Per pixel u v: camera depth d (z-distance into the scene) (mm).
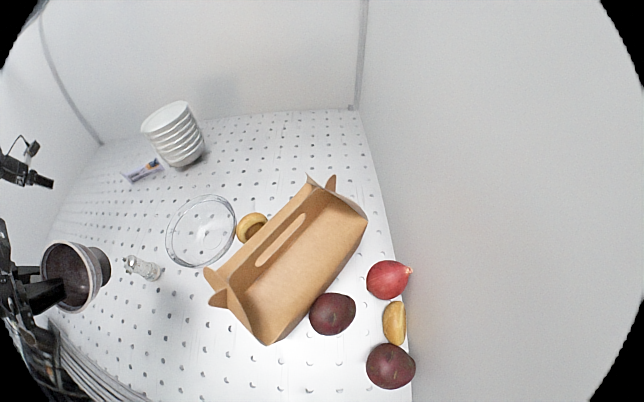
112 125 680
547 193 79
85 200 508
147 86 571
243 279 215
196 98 653
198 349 274
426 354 211
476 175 152
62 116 458
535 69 71
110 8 275
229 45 509
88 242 398
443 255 207
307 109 726
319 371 261
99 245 395
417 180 278
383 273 295
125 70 491
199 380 238
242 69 582
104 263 198
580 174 53
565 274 58
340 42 521
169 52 487
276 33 494
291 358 275
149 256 386
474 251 153
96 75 457
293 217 240
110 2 256
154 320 297
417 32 215
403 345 277
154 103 638
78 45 311
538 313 72
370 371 220
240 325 308
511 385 67
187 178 537
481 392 94
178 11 384
